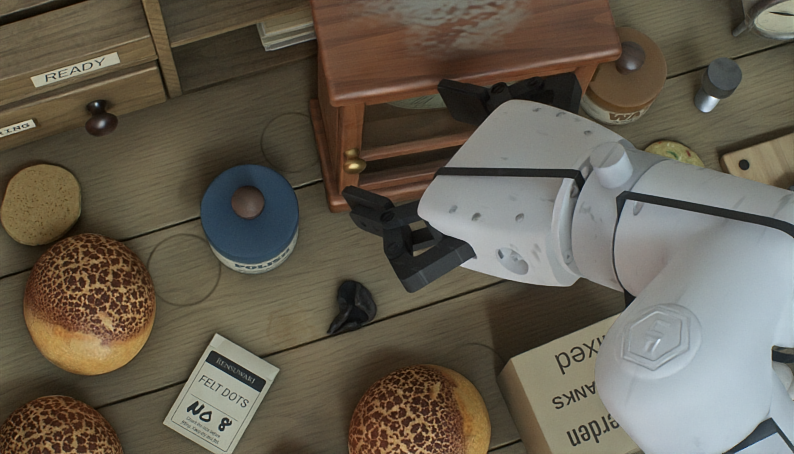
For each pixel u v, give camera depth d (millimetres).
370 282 1093
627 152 689
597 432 975
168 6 1040
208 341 1071
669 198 641
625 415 583
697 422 573
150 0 952
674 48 1170
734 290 591
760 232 607
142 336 1032
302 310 1083
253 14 1041
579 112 1147
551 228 694
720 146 1145
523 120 759
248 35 1143
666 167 667
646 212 651
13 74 990
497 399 1070
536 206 704
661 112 1151
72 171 1107
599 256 674
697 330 578
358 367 1071
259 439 1050
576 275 714
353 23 873
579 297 1098
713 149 1144
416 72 865
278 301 1084
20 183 1087
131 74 1046
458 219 729
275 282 1088
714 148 1144
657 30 1175
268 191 1051
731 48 1174
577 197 695
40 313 1009
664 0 1184
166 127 1123
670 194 648
